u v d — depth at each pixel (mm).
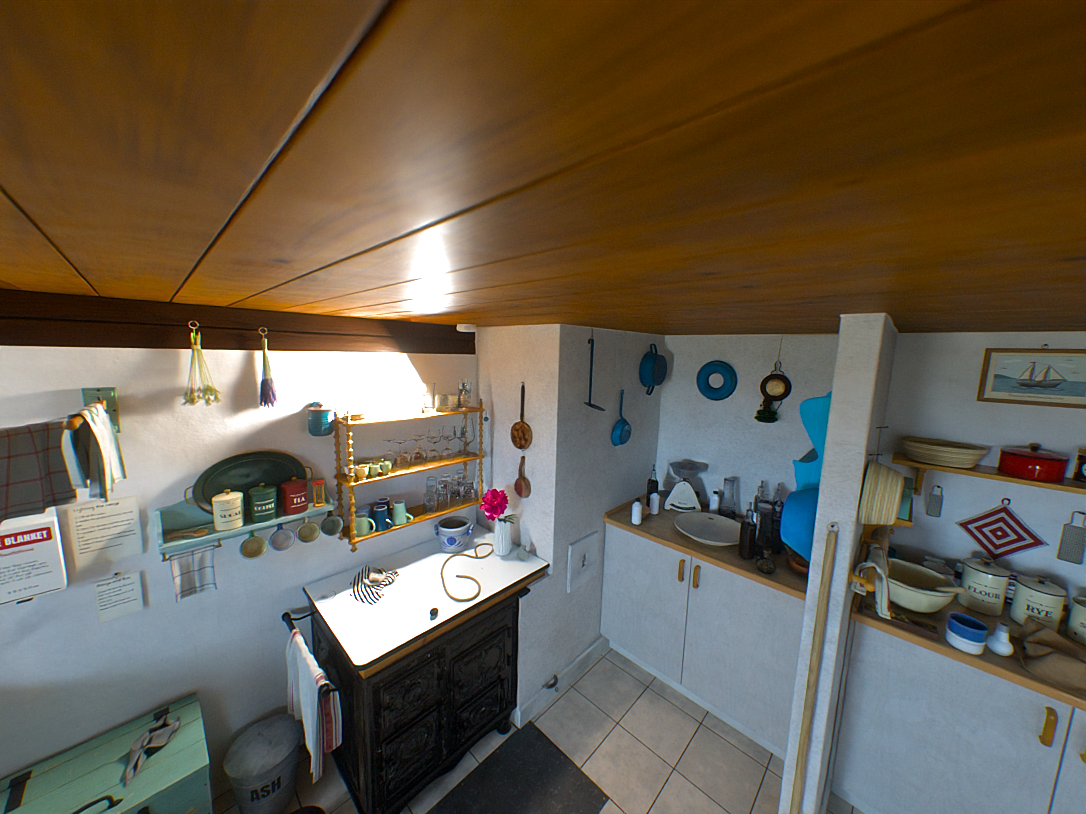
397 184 317
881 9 147
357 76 192
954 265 523
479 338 2229
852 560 1221
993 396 1571
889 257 493
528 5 149
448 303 1128
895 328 1505
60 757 1223
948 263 513
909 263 519
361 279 765
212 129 243
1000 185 287
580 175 290
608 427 2183
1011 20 149
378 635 1432
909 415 1759
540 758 1755
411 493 2049
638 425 2426
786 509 1340
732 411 2290
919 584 1557
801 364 2032
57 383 1160
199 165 293
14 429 977
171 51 178
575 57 175
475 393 2278
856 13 149
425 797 1591
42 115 233
